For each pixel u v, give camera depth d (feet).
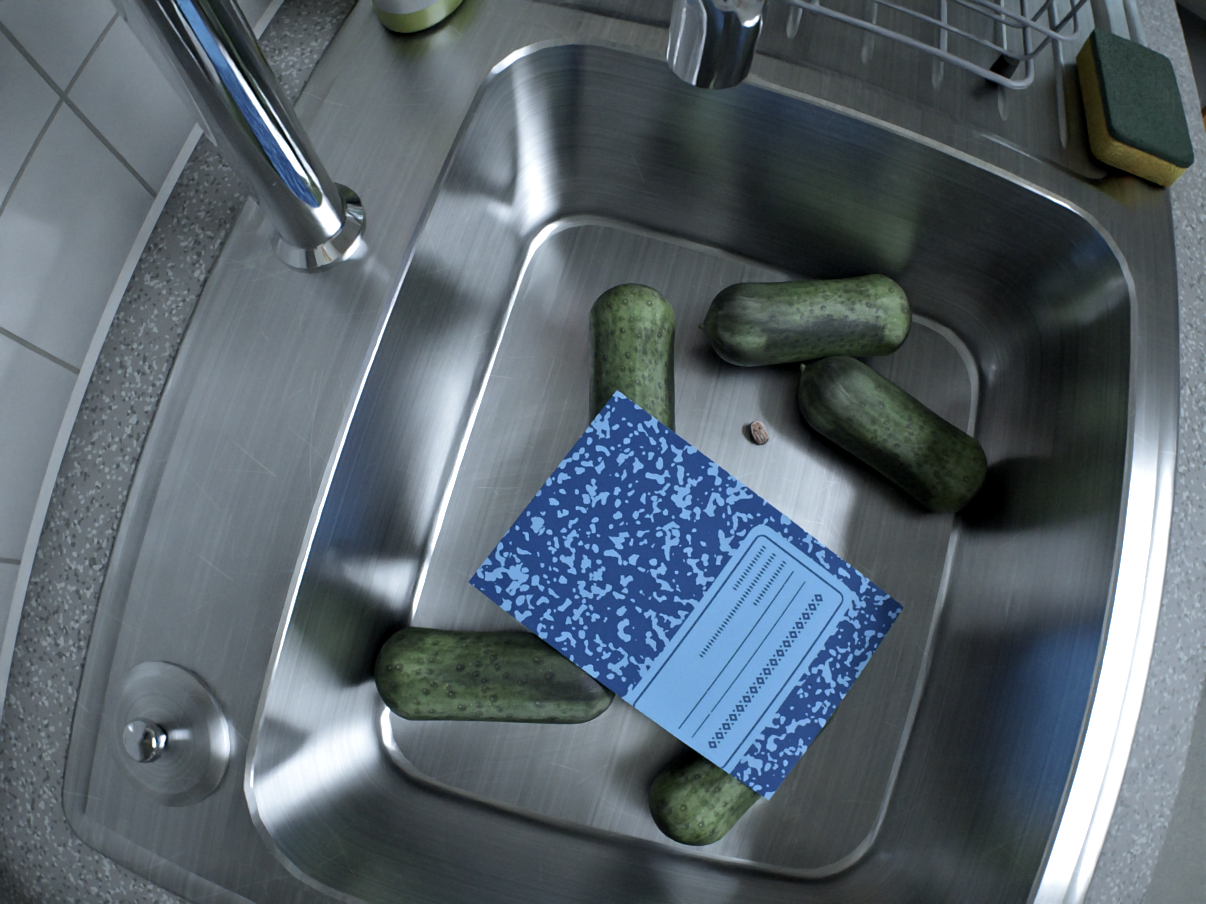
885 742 1.492
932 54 1.105
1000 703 1.208
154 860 0.901
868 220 1.404
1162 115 1.050
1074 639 1.056
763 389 1.631
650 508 1.411
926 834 1.275
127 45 0.859
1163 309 1.083
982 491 1.515
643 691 1.351
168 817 0.918
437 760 1.480
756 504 1.411
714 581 1.387
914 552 1.568
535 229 1.673
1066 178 1.128
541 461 1.597
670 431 1.435
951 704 1.375
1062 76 1.192
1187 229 1.131
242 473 1.014
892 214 1.358
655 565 1.393
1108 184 1.143
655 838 1.454
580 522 1.407
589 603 1.380
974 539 1.495
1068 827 0.923
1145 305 1.085
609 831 1.456
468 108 1.126
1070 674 1.036
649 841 1.452
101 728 0.939
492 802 1.462
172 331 1.061
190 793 0.908
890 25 1.206
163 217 1.099
